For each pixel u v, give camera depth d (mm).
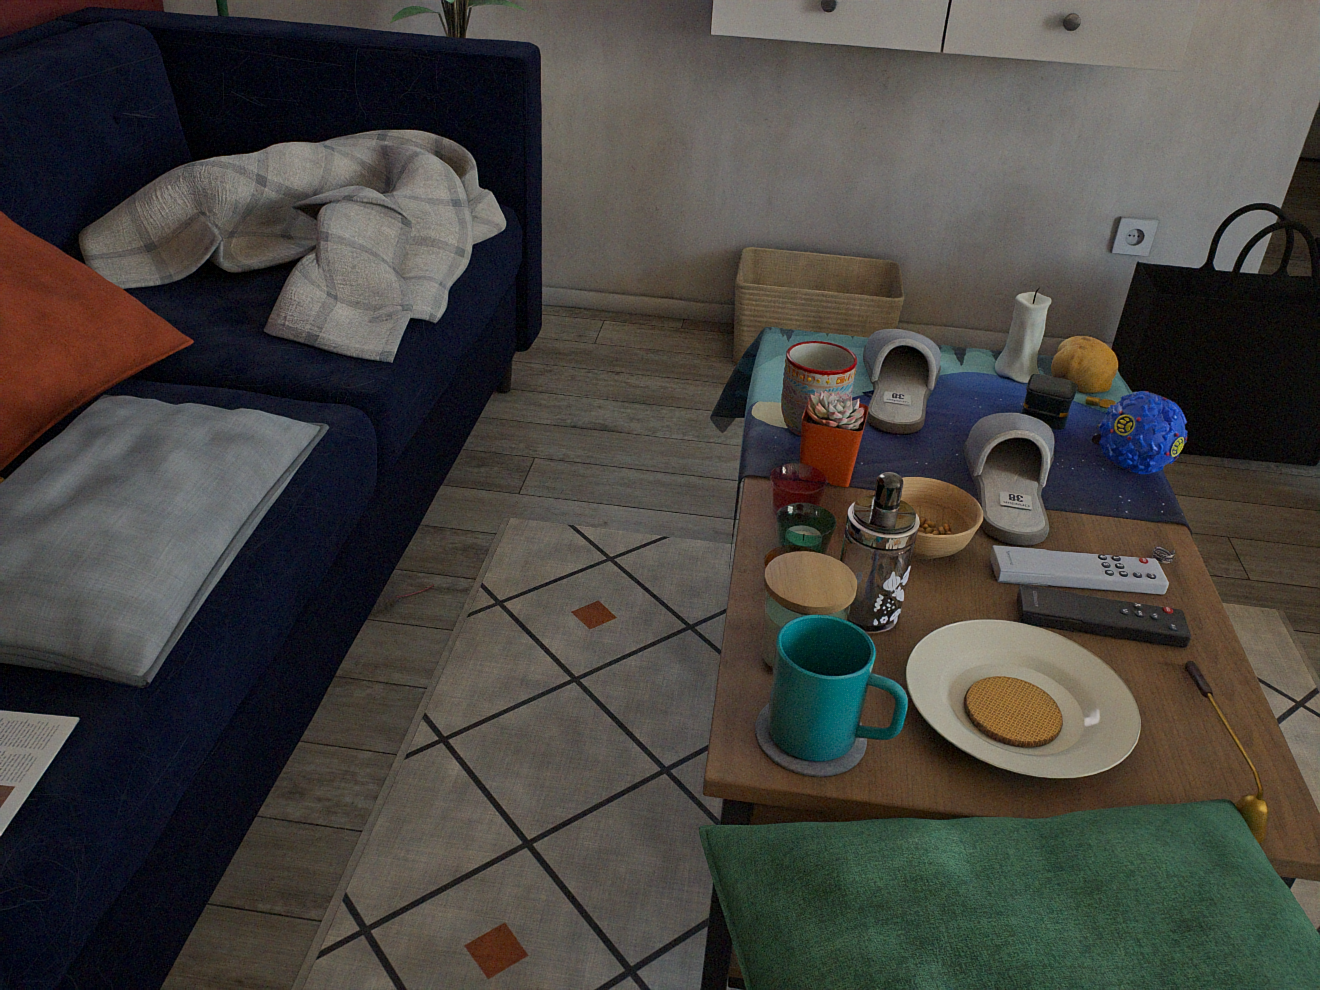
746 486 1299
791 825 829
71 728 906
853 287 2600
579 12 2394
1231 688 1047
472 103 2007
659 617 1759
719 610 1781
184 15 2082
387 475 1554
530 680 1624
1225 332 2144
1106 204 2457
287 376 1462
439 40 2022
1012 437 1280
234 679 1089
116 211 1735
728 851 816
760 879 784
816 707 899
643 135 2513
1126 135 2376
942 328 2647
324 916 1283
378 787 1450
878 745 962
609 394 2381
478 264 1850
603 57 2436
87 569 950
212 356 1487
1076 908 740
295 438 1205
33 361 1242
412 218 1699
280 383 1457
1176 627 1088
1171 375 2201
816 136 2464
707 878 1350
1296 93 2290
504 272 1965
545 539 1919
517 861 1357
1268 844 892
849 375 1347
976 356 1620
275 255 1740
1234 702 1031
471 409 1944
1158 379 2208
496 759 1493
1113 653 1081
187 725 1005
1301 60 2257
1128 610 1107
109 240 1721
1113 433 1329
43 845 840
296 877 1328
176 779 994
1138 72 2309
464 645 1681
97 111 1820
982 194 2481
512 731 1538
